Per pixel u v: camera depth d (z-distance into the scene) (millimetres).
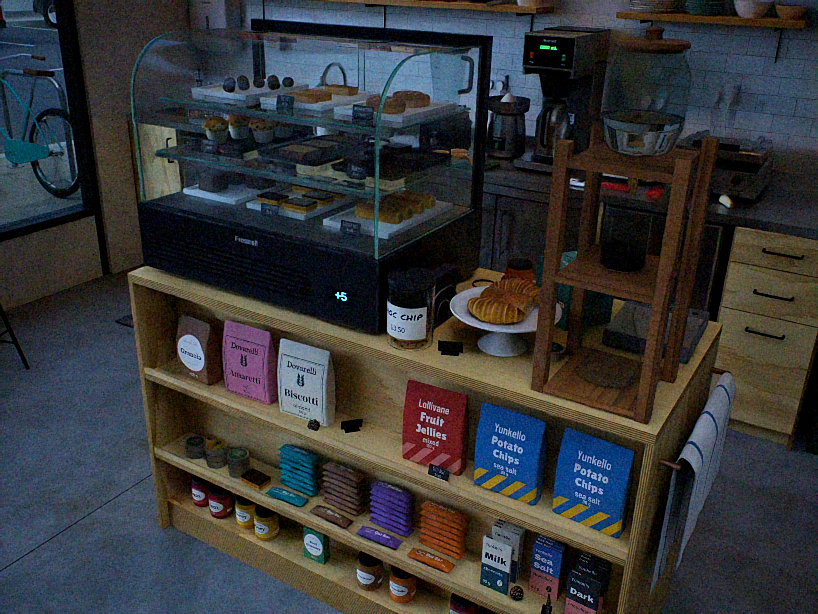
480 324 1749
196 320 2263
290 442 2329
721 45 3291
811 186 3282
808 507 2771
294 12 4361
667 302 1450
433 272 1819
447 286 1950
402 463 1963
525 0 3510
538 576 1927
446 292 1967
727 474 2941
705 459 1683
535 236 3365
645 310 1964
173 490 2580
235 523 2466
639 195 3127
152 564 2431
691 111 3439
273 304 2052
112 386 3427
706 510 2742
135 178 4589
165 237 2153
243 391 2225
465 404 1848
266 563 2387
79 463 2904
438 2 3677
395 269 1830
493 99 3702
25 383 3432
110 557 2455
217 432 2500
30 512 2643
